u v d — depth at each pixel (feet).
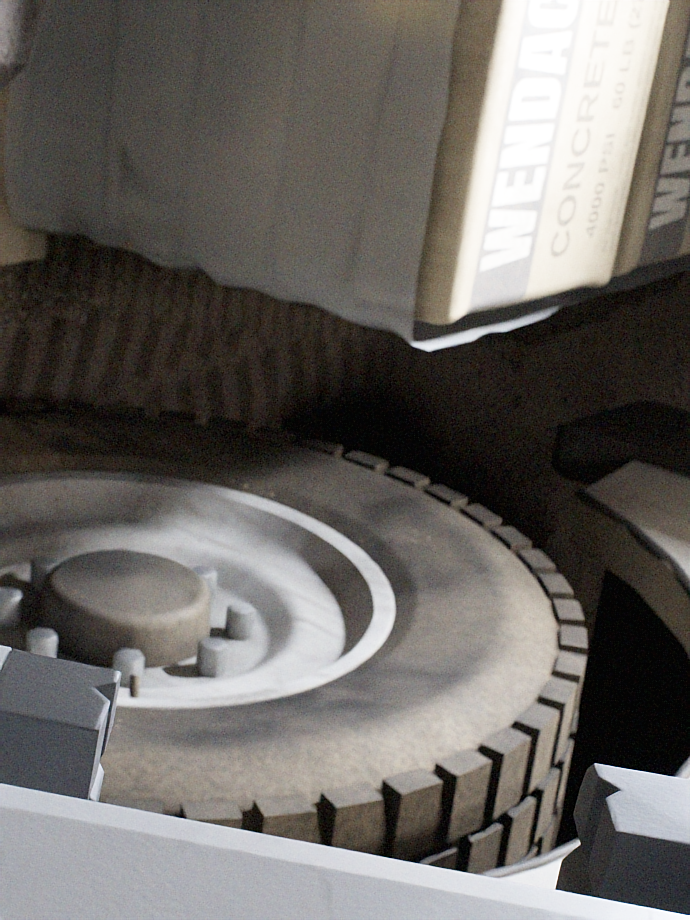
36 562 5.627
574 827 7.667
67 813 0.377
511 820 4.865
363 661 5.141
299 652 5.336
